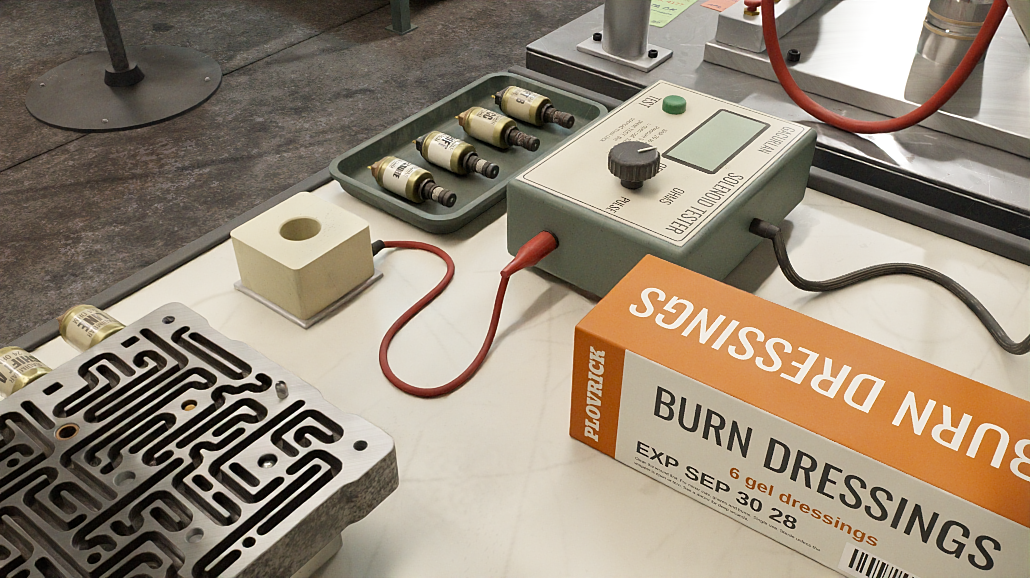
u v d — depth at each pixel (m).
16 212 2.372
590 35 1.039
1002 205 0.780
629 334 0.487
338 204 0.737
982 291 0.652
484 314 0.632
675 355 0.474
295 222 0.643
